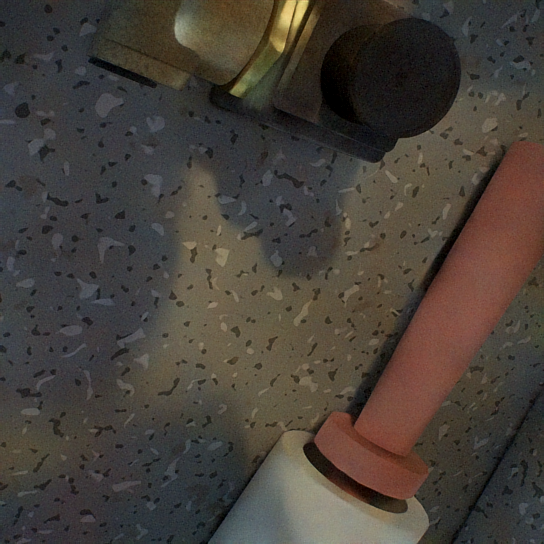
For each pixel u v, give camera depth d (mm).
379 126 139
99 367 199
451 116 213
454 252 209
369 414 208
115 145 179
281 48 149
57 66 168
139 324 199
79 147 176
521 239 200
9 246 178
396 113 139
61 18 164
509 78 215
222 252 201
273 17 148
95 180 180
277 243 206
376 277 223
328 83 143
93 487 212
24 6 161
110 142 178
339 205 209
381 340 233
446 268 208
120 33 142
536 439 263
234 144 191
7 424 195
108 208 184
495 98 216
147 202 187
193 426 218
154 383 207
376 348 233
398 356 209
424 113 141
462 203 225
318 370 228
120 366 201
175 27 144
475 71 210
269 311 213
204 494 228
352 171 207
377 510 196
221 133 188
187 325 205
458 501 275
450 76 141
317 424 235
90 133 176
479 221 205
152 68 145
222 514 234
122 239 188
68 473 207
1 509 203
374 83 135
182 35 145
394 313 231
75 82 170
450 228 227
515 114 221
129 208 186
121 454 212
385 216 216
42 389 195
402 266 225
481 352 252
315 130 155
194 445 220
